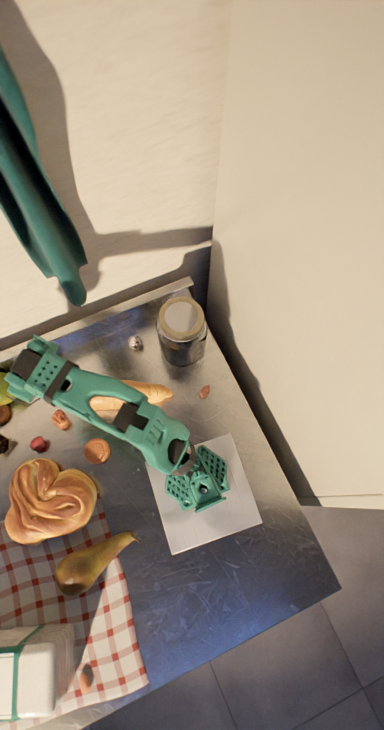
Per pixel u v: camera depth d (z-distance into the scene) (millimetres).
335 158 297
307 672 1327
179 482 652
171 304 629
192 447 587
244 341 713
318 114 294
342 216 318
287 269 445
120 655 589
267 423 794
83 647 592
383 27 216
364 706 1296
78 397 446
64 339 696
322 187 326
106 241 595
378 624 1371
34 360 444
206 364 733
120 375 726
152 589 618
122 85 395
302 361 510
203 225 663
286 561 631
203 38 387
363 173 277
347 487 539
